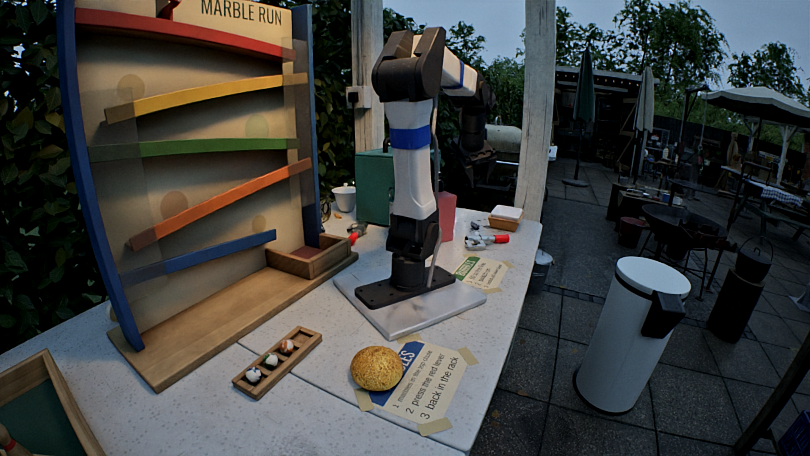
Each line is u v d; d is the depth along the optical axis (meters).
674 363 1.262
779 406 0.586
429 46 0.431
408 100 0.485
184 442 0.327
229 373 0.442
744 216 3.753
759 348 1.177
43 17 0.403
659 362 1.295
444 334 0.522
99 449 0.257
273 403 0.395
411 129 0.487
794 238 2.795
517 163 1.870
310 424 0.366
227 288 0.632
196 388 0.410
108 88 0.361
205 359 0.457
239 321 0.531
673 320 0.827
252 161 0.628
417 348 0.493
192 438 0.334
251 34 0.542
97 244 0.369
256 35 0.552
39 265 0.584
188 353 0.450
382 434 0.353
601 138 8.196
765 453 0.647
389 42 0.480
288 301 0.601
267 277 0.674
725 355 1.214
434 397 0.401
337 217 1.075
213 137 0.539
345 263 0.743
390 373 0.409
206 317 0.539
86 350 0.457
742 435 0.723
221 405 0.386
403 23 1.636
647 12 14.647
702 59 13.912
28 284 0.656
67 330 0.501
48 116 0.500
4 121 0.569
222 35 0.454
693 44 13.262
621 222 2.670
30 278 0.598
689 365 1.223
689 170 4.915
